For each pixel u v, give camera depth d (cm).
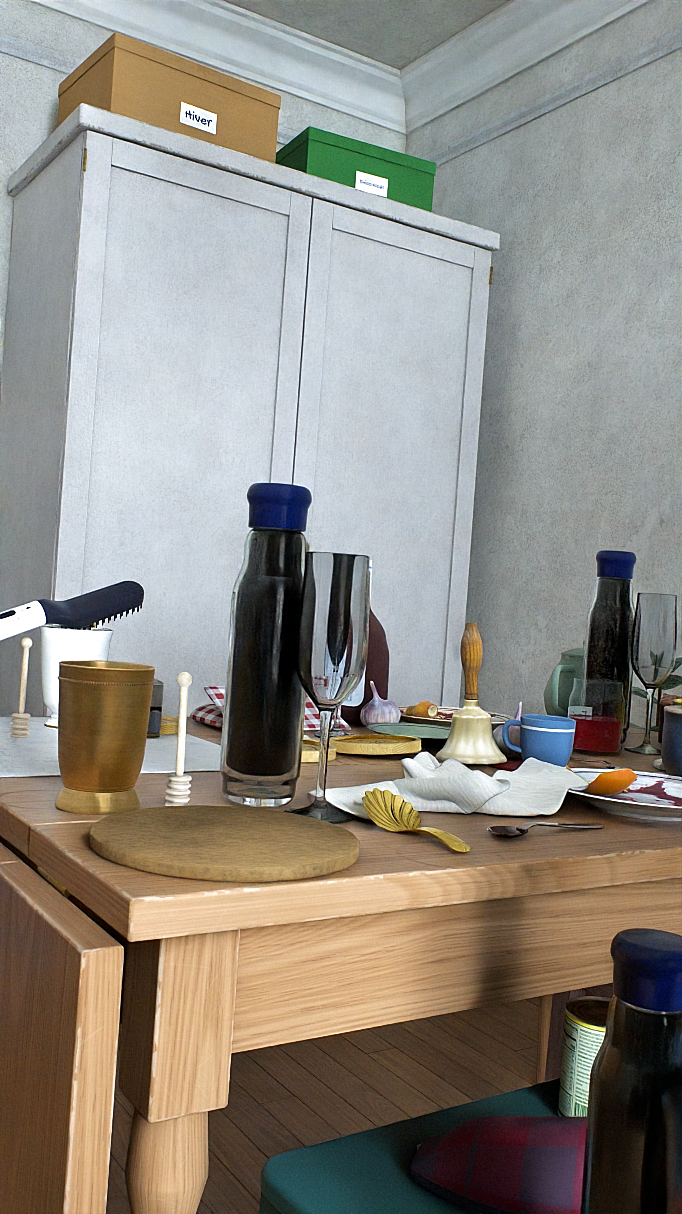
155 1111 67.9
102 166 248.0
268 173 269.6
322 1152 93.1
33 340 271.4
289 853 71.8
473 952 82.8
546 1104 105.1
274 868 68.2
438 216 298.0
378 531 294.1
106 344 251.1
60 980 63.7
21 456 274.5
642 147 274.6
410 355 297.2
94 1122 61.8
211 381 265.7
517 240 313.2
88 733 83.7
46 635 126.7
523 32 308.5
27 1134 67.2
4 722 130.8
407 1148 94.8
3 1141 71.2
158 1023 67.8
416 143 358.9
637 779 111.5
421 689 304.2
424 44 329.1
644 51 273.2
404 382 296.5
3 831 84.7
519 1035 237.6
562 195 298.4
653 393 267.0
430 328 300.4
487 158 327.0
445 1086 209.9
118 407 253.3
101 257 248.8
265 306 272.7
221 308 266.3
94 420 250.4
